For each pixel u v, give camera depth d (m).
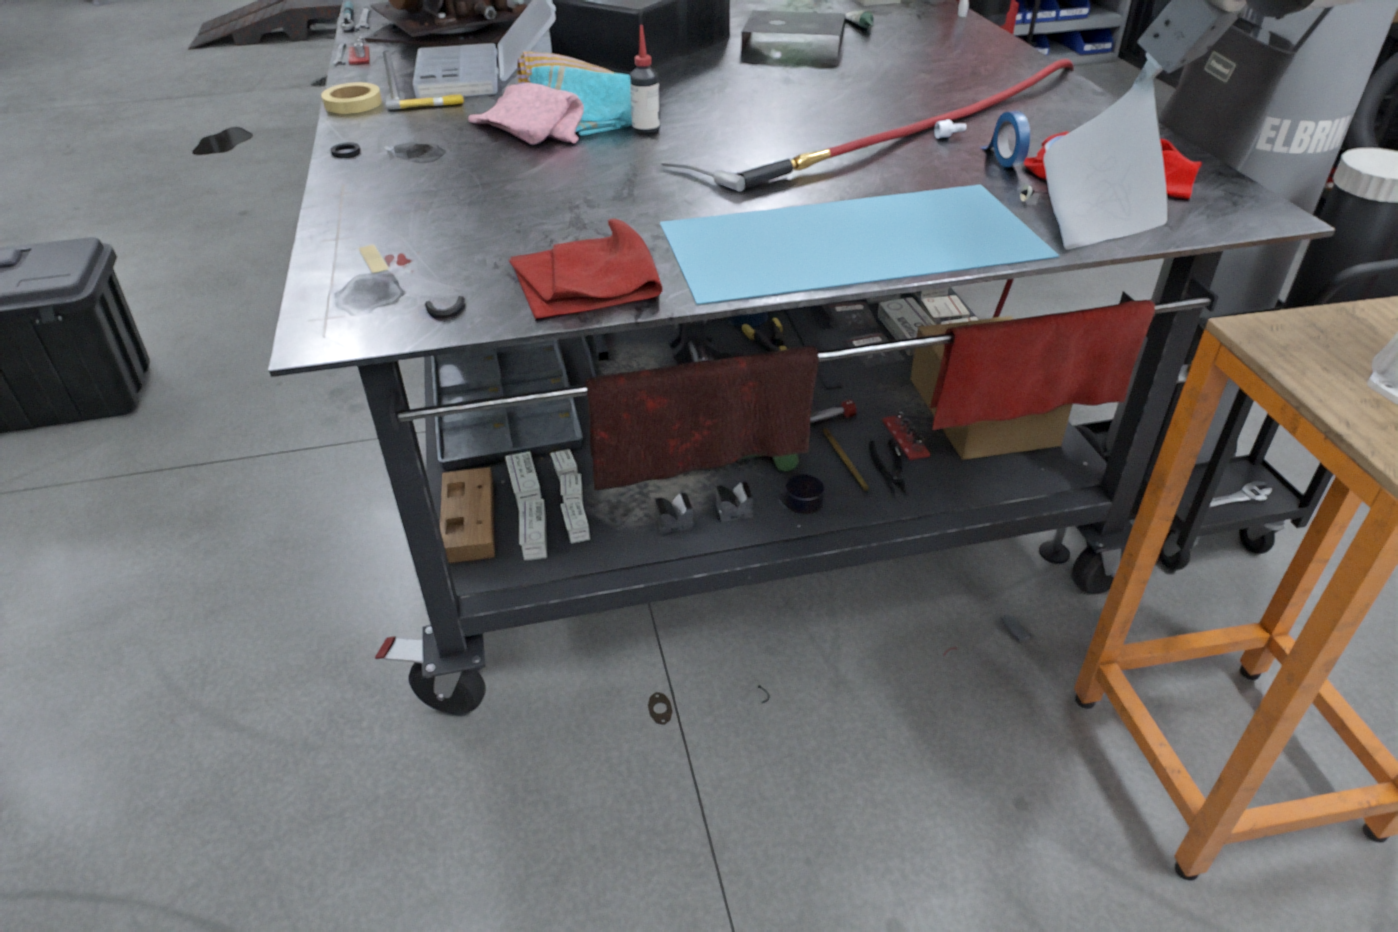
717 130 1.810
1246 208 1.520
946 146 1.733
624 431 1.437
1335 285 1.572
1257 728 1.374
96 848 1.685
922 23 2.324
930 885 1.612
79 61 5.147
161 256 3.402
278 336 1.271
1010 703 1.890
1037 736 1.831
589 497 1.935
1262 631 1.843
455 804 1.740
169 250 3.437
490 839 1.687
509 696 1.921
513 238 1.479
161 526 2.321
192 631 2.065
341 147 1.767
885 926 1.561
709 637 2.030
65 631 2.070
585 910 1.588
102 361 2.545
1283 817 1.548
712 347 2.265
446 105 1.935
